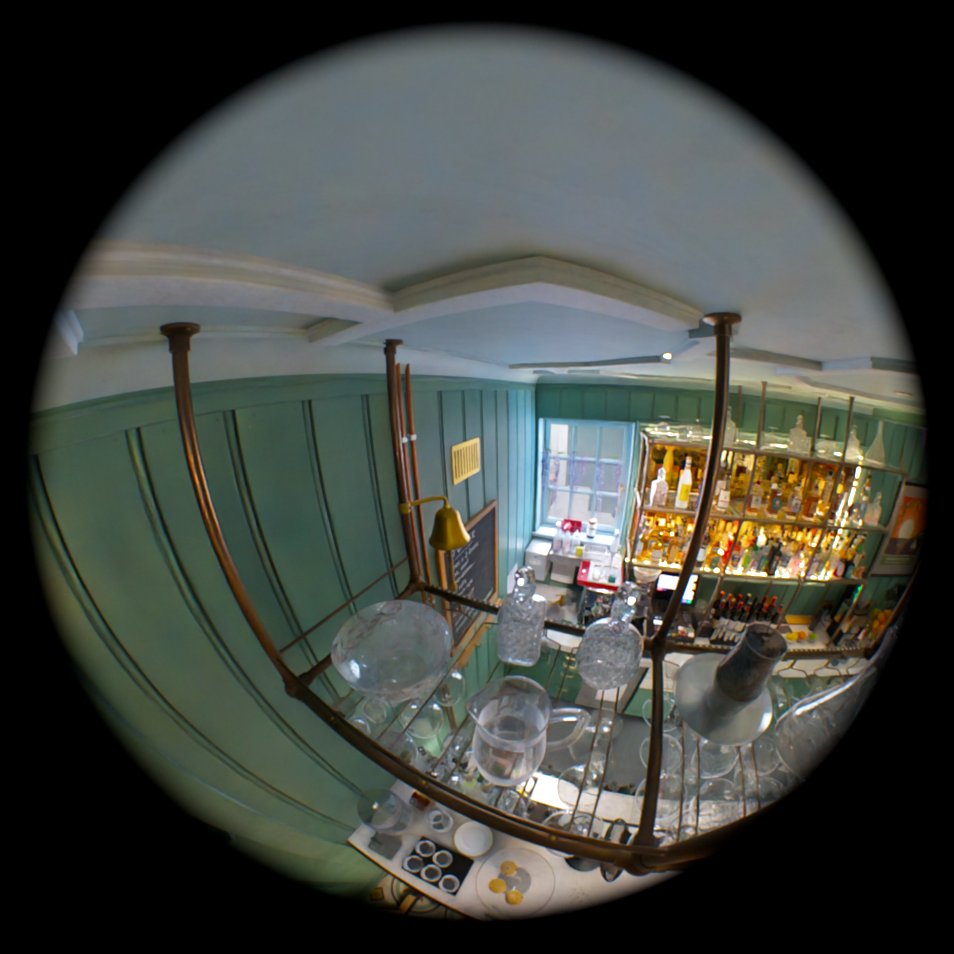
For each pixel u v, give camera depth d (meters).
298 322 0.366
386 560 0.811
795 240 0.093
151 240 0.078
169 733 0.202
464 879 0.388
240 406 0.395
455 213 0.158
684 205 0.113
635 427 1.829
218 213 0.091
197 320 0.234
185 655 0.285
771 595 1.512
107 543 0.196
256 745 0.361
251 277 0.167
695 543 0.424
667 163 0.081
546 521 2.508
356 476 0.684
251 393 0.410
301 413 0.523
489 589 1.596
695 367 0.986
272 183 0.087
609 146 0.081
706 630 1.537
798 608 1.377
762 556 1.253
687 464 1.443
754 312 0.261
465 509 1.247
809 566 1.046
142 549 0.249
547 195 0.134
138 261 0.080
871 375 0.304
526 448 2.015
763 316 0.264
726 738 0.245
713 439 0.375
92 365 0.147
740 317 0.289
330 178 0.100
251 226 0.118
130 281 0.082
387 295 0.308
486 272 0.260
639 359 0.894
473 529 1.316
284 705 0.457
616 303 0.294
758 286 0.188
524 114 0.068
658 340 0.578
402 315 0.351
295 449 0.521
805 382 0.637
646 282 0.262
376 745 0.269
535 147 0.091
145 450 0.255
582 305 0.317
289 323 0.360
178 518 0.309
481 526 1.396
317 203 0.119
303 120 0.054
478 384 1.225
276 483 0.486
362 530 0.715
